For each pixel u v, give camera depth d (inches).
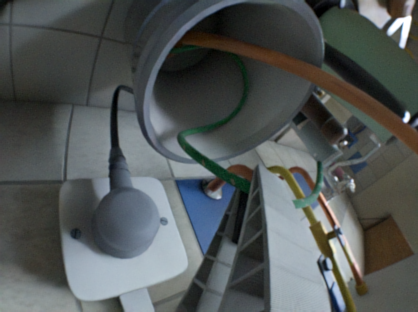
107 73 6.73
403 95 3.78
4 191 3.48
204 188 8.31
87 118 7.10
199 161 2.93
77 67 5.78
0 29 2.64
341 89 2.84
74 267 2.84
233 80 6.25
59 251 3.75
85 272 2.91
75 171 5.45
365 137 31.36
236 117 5.85
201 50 7.22
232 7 4.26
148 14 2.60
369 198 30.79
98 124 7.28
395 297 4.31
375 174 29.50
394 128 2.35
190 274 5.53
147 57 2.01
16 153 4.28
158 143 3.62
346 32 4.92
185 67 7.79
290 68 3.34
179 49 4.64
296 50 3.29
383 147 27.57
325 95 14.15
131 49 3.22
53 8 3.31
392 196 25.73
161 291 4.67
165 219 4.81
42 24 3.54
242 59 5.77
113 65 6.53
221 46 3.99
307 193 16.47
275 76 4.67
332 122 9.98
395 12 4.29
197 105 6.40
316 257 10.43
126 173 3.99
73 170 5.42
